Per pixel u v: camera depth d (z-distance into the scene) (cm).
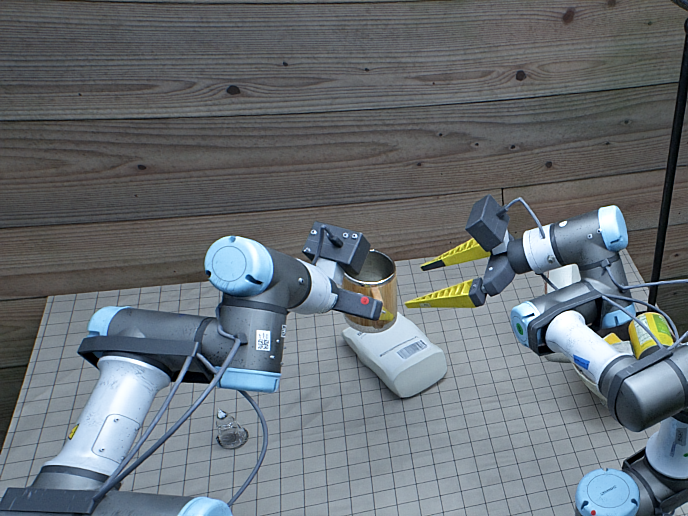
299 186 163.2
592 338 94.4
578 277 146.4
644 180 186.1
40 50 137.0
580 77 162.9
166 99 145.9
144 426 138.6
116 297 162.9
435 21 148.1
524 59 157.2
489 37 152.5
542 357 155.1
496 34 152.5
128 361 79.6
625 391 85.7
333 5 142.1
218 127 151.5
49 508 71.3
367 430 139.4
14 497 71.9
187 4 137.0
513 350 156.3
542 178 177.2
